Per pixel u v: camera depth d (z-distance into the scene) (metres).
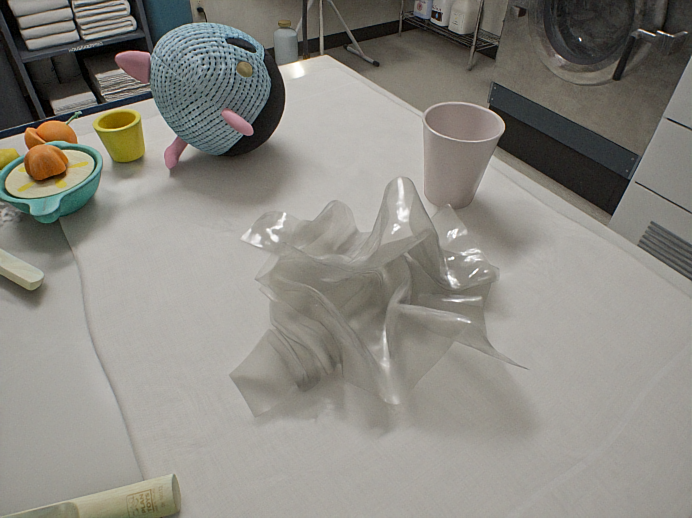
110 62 2.243
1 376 0.393
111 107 1.240
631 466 0.347
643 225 1.689
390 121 0.715
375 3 3.278
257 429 0.365
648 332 0.438
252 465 0.345
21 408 0.373
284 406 0.380
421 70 3.046
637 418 0.375
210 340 0.424
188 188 0.586
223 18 2.750
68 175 0.522
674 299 0.468
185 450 0.351
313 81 0.811
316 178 0.606
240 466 0.344
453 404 0.383
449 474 0.343
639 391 0.393
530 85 2.057
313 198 0.576
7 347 0.414
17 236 0.519
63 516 0.300
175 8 2.154
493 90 2.240
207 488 0.332
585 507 0.326
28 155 0.502
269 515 0.321
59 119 1.182
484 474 0.343
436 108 0.541
